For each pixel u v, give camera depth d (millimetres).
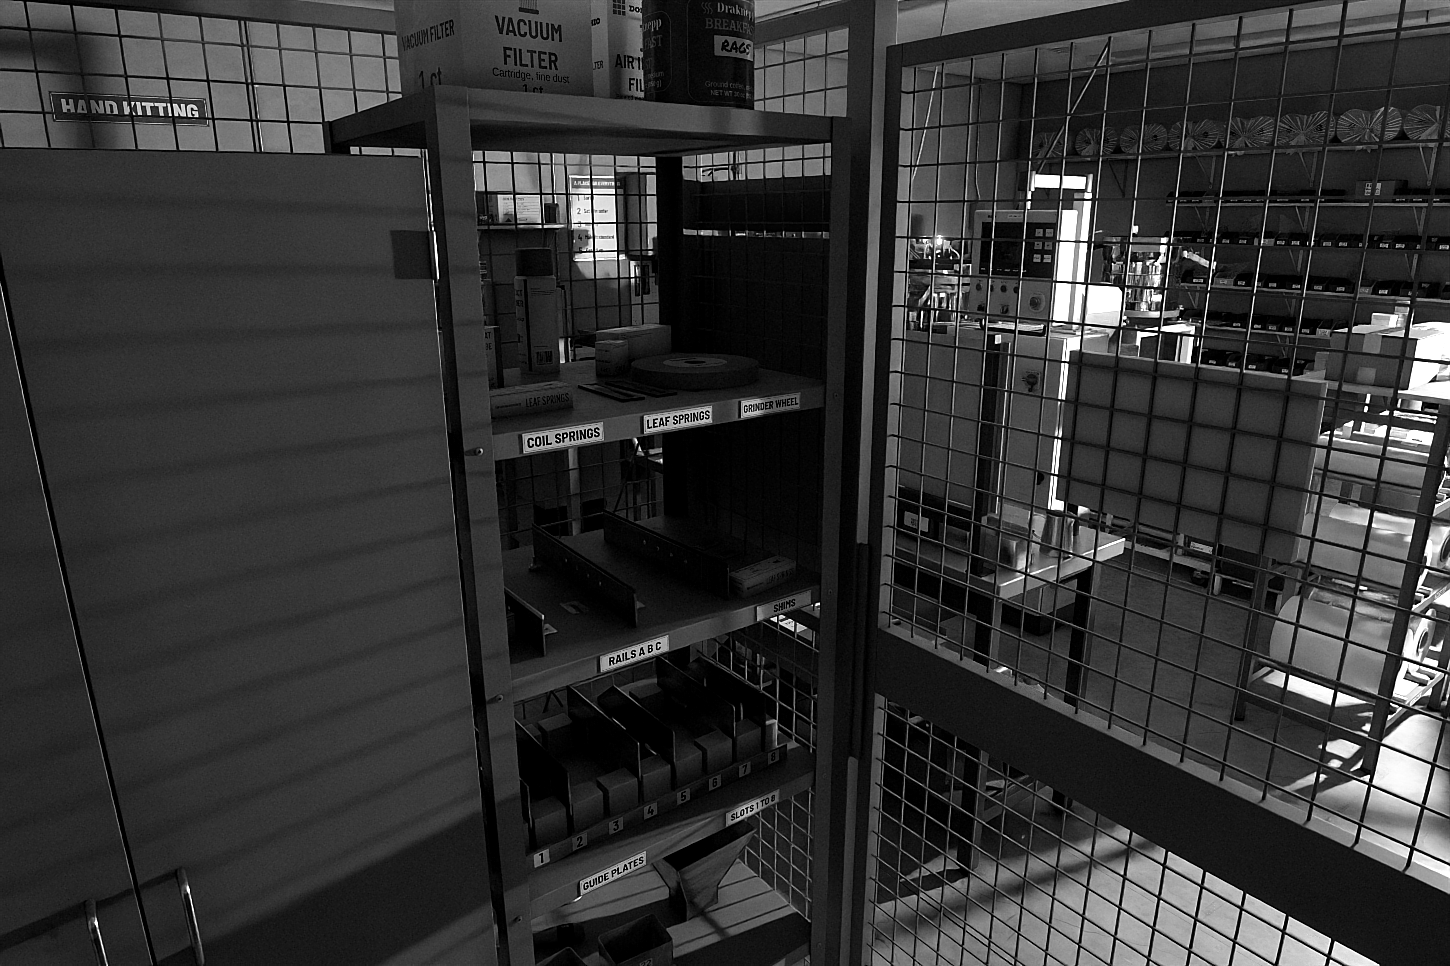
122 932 941
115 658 884
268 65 5201
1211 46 6707
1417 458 2858
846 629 1558
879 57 1307
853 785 1642
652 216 6586
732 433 1832
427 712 1099
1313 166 7162
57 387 809
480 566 1099
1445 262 6580
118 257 815
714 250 1710
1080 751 1238
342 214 921
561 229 6509
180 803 949
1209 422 1042
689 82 1187
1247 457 1014
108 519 855
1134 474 1128
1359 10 5689
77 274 799
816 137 1266
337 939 1092
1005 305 3564
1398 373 881
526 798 1324
